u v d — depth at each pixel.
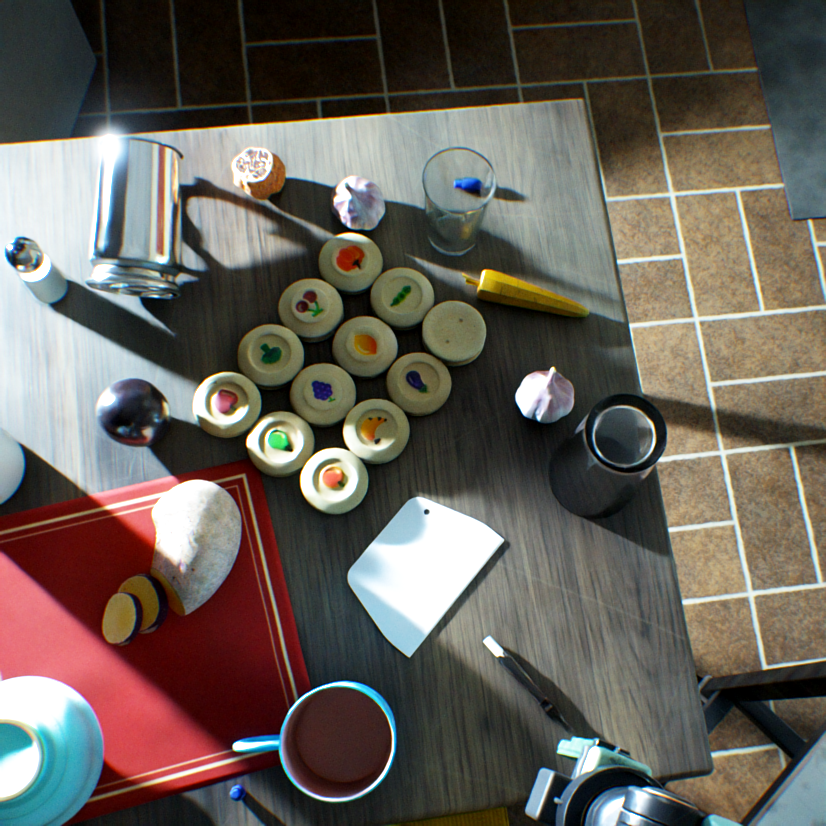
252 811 0.905
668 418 1.824
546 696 0.949
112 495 0.962
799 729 1.710
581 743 0.699
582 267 1.056
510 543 0.981
